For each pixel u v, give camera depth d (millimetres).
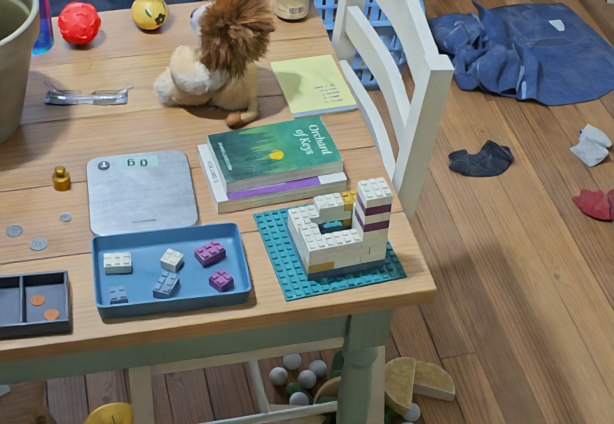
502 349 2306
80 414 2135
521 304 2404
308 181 1534
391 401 2113
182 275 1418
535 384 2238
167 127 1647
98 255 1436
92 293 1391
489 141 2768
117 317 1359
